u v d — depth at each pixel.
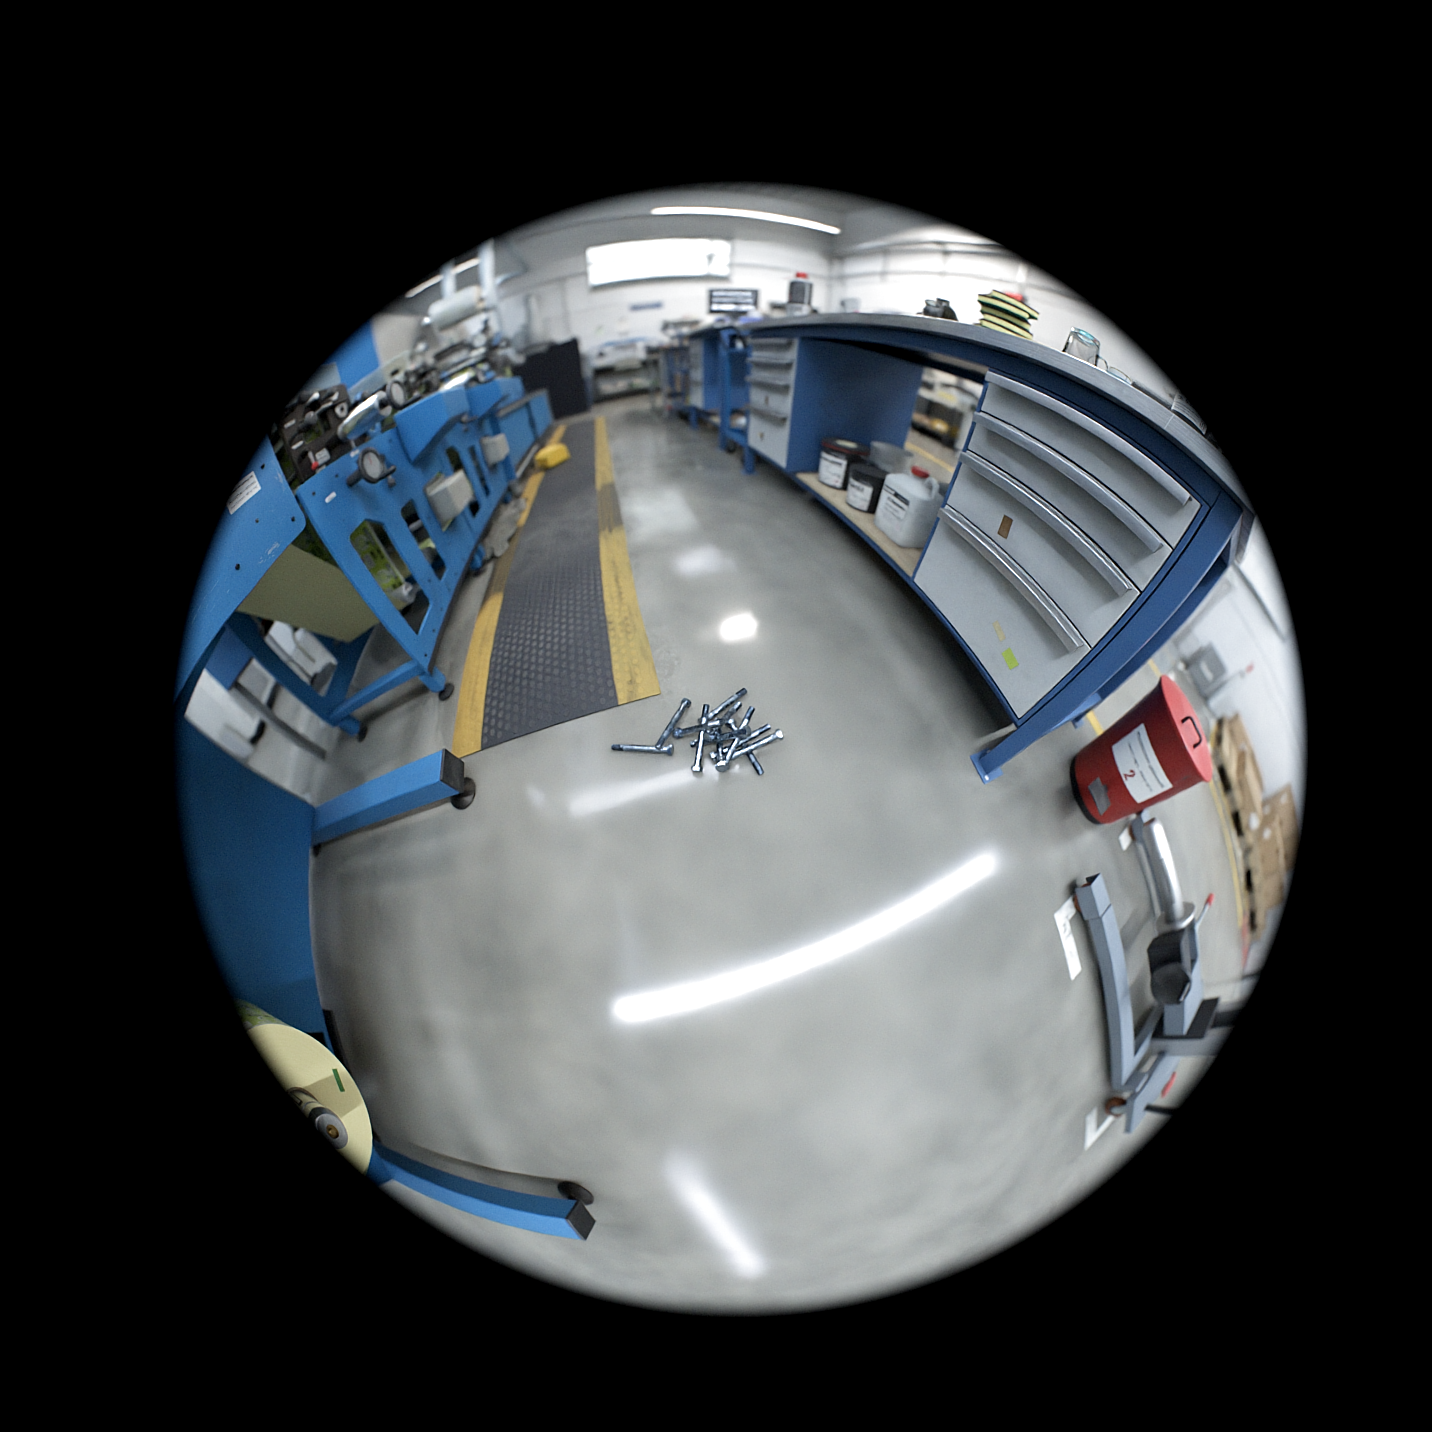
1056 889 0.618
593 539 1.203
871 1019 0.521
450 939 0.543
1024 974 0.529
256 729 0.667
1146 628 0.269
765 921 0.618
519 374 2.282
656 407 3.027
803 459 1.152
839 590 1.060
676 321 2.917
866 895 0.640
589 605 0.999
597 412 3.230
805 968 0.575
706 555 1.133
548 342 2.335
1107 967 0.435
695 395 1.805
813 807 0.725
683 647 0.919
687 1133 0.397
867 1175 0.320
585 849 0.668
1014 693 0.611
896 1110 0.410
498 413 1.013
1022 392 0.238
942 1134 0.355
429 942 0.528
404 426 0.383
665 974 0.564
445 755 0.596
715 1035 0.510
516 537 1.271
